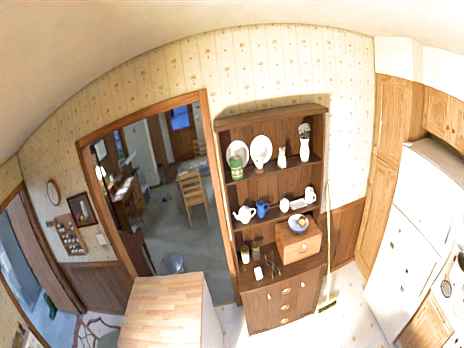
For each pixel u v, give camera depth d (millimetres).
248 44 1206
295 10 870
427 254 840
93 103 1126
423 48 805
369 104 1497
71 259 1616
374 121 1573
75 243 1491
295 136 1478
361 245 2051
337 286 2092
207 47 1173
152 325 1138
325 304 1850
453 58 473
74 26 299
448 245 606
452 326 397
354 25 1026
